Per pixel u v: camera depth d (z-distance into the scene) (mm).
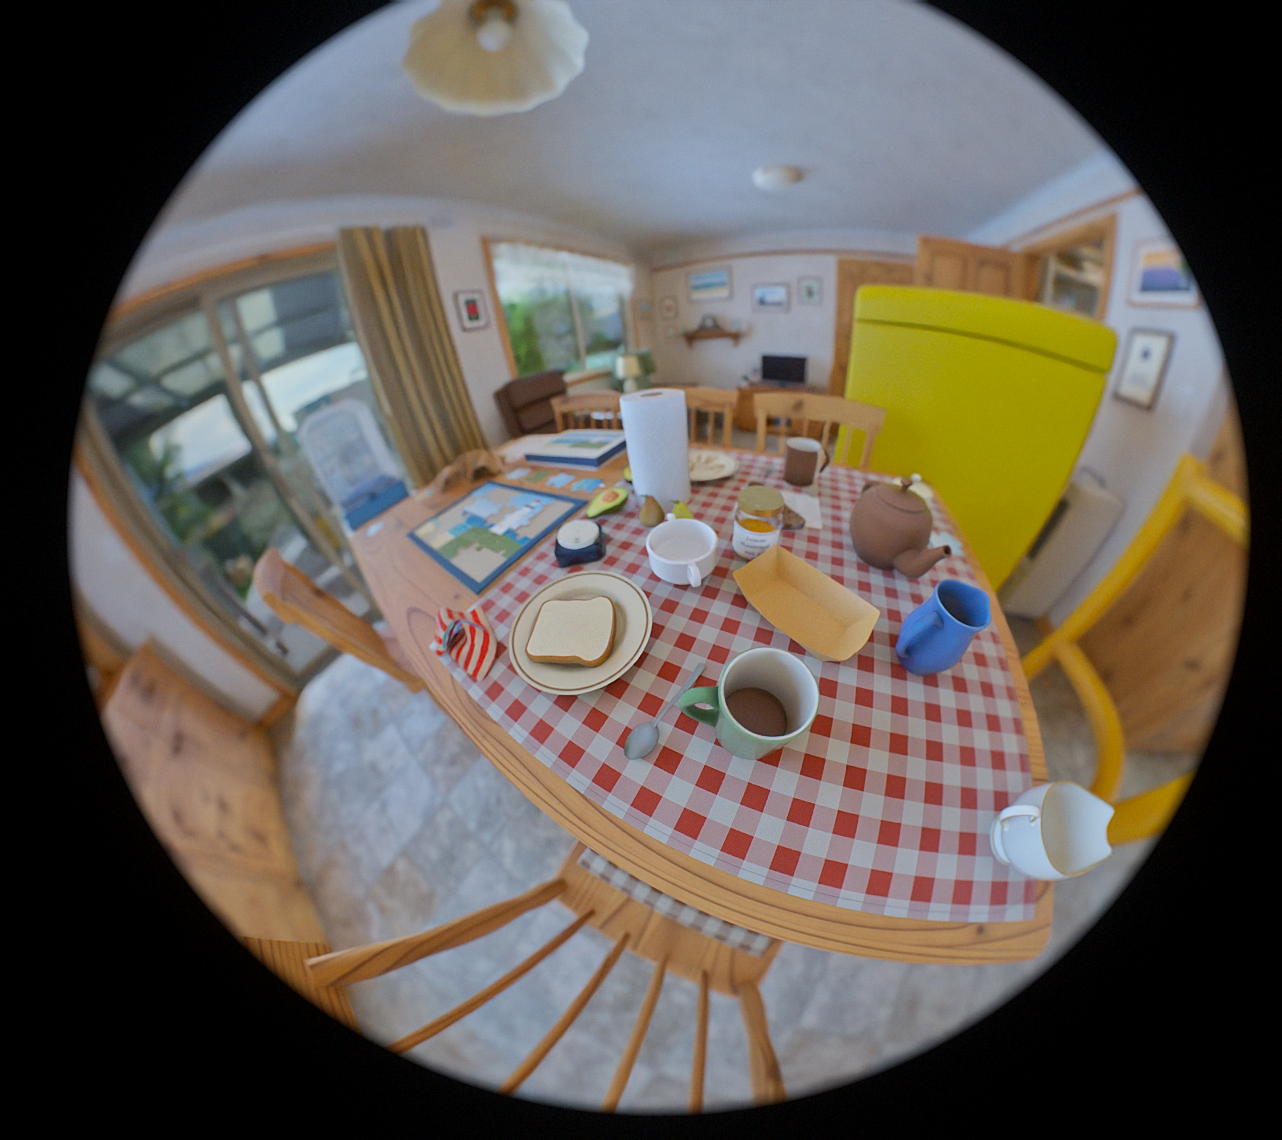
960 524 686
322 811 405
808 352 2703
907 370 658
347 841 360
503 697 283
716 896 119
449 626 318
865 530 360
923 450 722
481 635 325
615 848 158
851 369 814
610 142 766
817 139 644
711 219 1844
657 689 287
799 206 1444
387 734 757
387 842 418
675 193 1378
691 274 2715
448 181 720
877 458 877
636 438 501
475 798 624
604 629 335
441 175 653
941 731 179
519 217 1333
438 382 1301
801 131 612
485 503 707
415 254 877
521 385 1694
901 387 699
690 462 763
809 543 455
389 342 983
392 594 443
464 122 391
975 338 444
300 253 431
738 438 3102
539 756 228
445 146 479
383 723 794
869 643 288
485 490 783
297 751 556
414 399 1209
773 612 353
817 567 407
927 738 180
